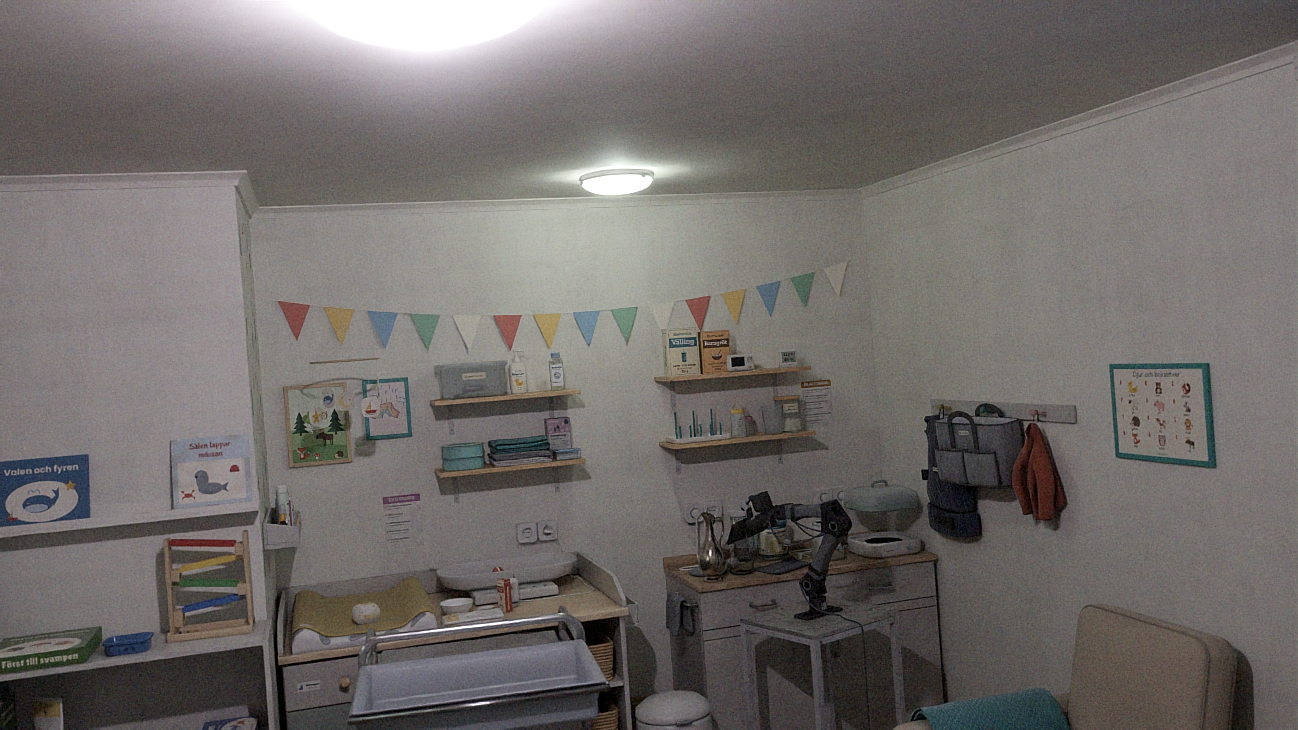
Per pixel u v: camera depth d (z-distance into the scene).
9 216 3.321
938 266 4.463
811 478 4.938
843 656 4.482
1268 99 2.892
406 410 4.420
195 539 3.394
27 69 2.219
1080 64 2.842
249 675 3.478
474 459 4.320
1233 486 3.095
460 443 4.467
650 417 4.726
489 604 4.159
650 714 4.029
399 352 4.428
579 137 3.330
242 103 2.621
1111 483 3.574
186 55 2.202
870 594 4.520
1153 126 3.287
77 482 3.340
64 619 3.351
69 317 3.365
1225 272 3.068
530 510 4.573
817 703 3.824
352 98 2.649
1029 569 4.026
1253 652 3.069
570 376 4.628
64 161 3.140
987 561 4.280
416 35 1.880
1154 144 3.289
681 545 4.759
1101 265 3.546
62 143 2.909
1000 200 4.035
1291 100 2.825
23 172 3.255
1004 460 3.940
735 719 4.346
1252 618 3.064
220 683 3.453
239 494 3.453
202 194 3.477
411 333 4.443
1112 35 2.570
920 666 4.582
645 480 4.716
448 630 3.025
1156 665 3.143
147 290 3.428
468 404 4.505
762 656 4.381
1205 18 2.478
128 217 3.415
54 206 3.356
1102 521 3.629
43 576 3.336
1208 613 3.217
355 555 4.371
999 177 4.031
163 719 3.405
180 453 3.433
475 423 4.512
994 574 4.241
